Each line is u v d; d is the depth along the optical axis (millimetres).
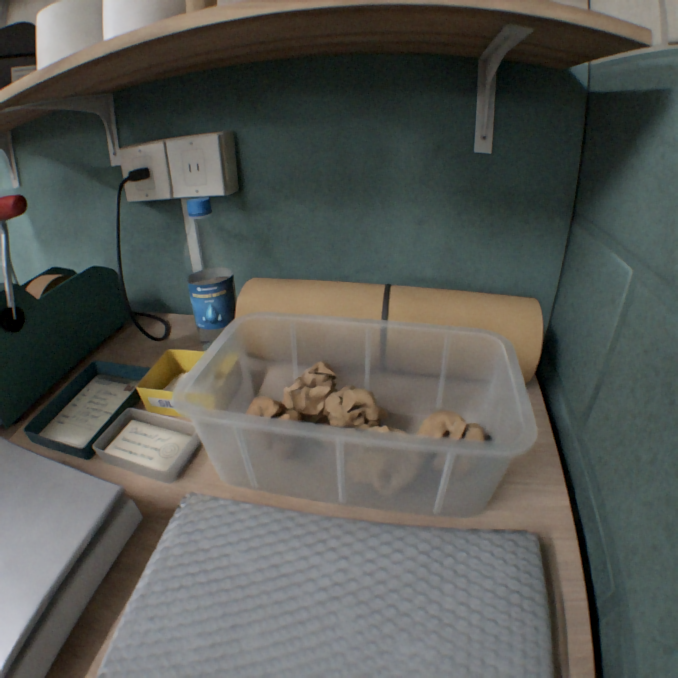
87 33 314
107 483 302
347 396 381
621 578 255
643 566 228
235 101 477
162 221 599
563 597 258
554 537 306
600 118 353
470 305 448
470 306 447
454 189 488
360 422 380
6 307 397
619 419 316
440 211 508
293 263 595
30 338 447
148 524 328
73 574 241
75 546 248
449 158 467
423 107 439
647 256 280
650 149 257
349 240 558
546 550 296
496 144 444
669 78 201
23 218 649
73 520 267
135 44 245
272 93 463
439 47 349
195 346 586
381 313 458
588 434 381
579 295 440
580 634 229
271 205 552
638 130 273
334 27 276
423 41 324
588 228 417
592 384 386
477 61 392
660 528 220
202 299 511
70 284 509
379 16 239
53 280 504
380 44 351
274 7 219
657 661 165
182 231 602
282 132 491
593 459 359
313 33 296
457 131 446
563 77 375
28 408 461
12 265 724
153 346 589
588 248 414
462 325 440
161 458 381
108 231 629
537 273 521
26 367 444
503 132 433
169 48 286
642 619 205
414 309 453
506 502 343
